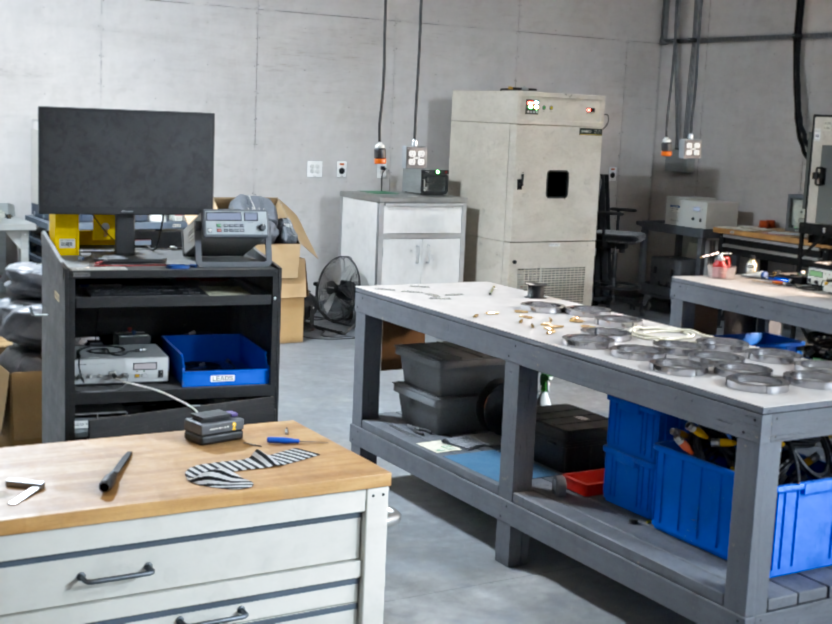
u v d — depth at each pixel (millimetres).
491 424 5307
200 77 9546
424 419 5489
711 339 4526
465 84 10743
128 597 2420
